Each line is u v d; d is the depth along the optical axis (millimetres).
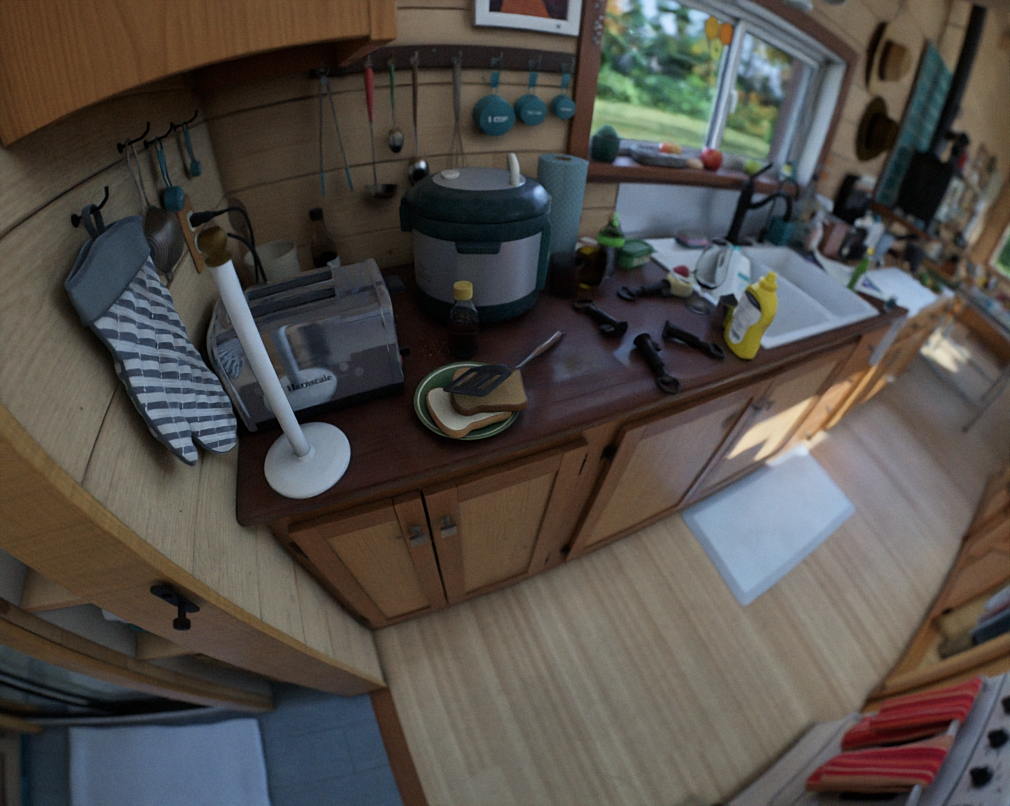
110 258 234
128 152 275
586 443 745
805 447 1759
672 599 1262
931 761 290
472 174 670
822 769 547
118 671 437
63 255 199
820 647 1068
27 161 143
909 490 1538
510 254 667
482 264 667
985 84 1009
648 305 875
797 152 1212
